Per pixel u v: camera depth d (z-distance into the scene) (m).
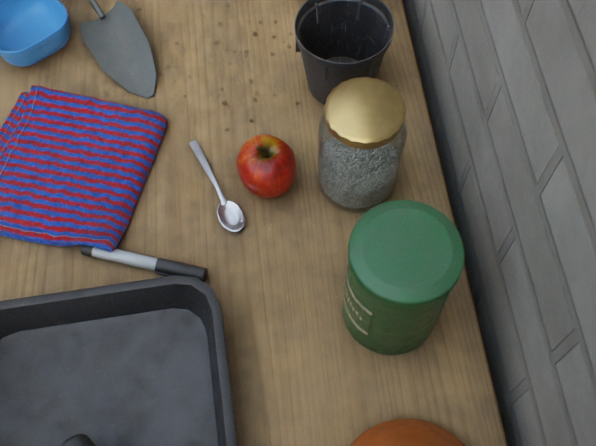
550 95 0.528
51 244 0.764
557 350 0.563
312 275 0.748
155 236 0.774
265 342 0.715
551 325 0.570
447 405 0.682
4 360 0.708
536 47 0.545
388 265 0.587
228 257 0.760
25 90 0.871
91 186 0.785
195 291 0.700
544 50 0.531
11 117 0.841
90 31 0.906
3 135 0.829
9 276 0.755
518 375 0.663
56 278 0.753
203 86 0.868
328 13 0.824
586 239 0.492
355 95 0.689
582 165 0.486
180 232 0.775
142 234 0.775
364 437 0.651
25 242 0.774
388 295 0.578
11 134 0.825
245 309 0.732
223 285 0.745
